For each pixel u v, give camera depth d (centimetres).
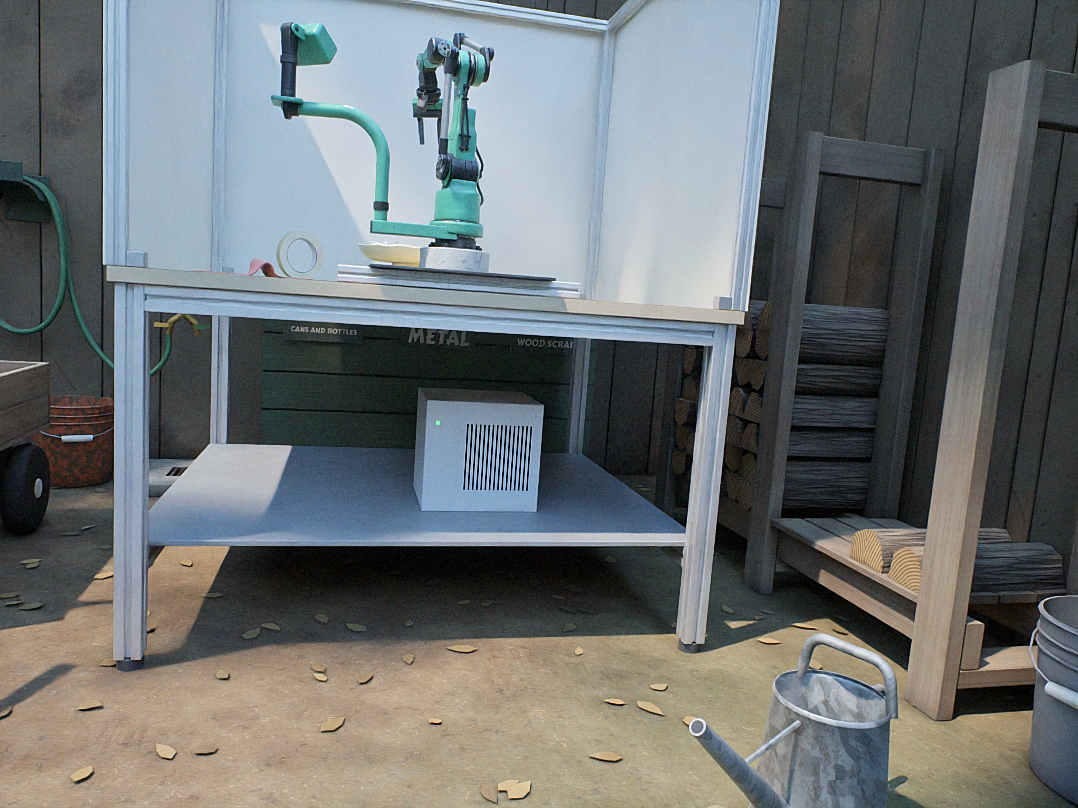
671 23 211.9
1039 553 170.3
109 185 137.2
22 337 291.4
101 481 280.5
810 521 212.9
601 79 261.2
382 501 192.2
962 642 151.7
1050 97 142.5
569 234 267.0
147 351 146.0
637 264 229.9
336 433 276.6
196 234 217.0
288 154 244.8
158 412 306.1
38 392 225.5
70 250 291.2
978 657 153.1
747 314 229.1
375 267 149.9
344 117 156.6
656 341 163.7
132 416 144.2
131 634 149.3
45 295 291.3
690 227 194.6
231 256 245.3
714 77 184.8
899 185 234.4
